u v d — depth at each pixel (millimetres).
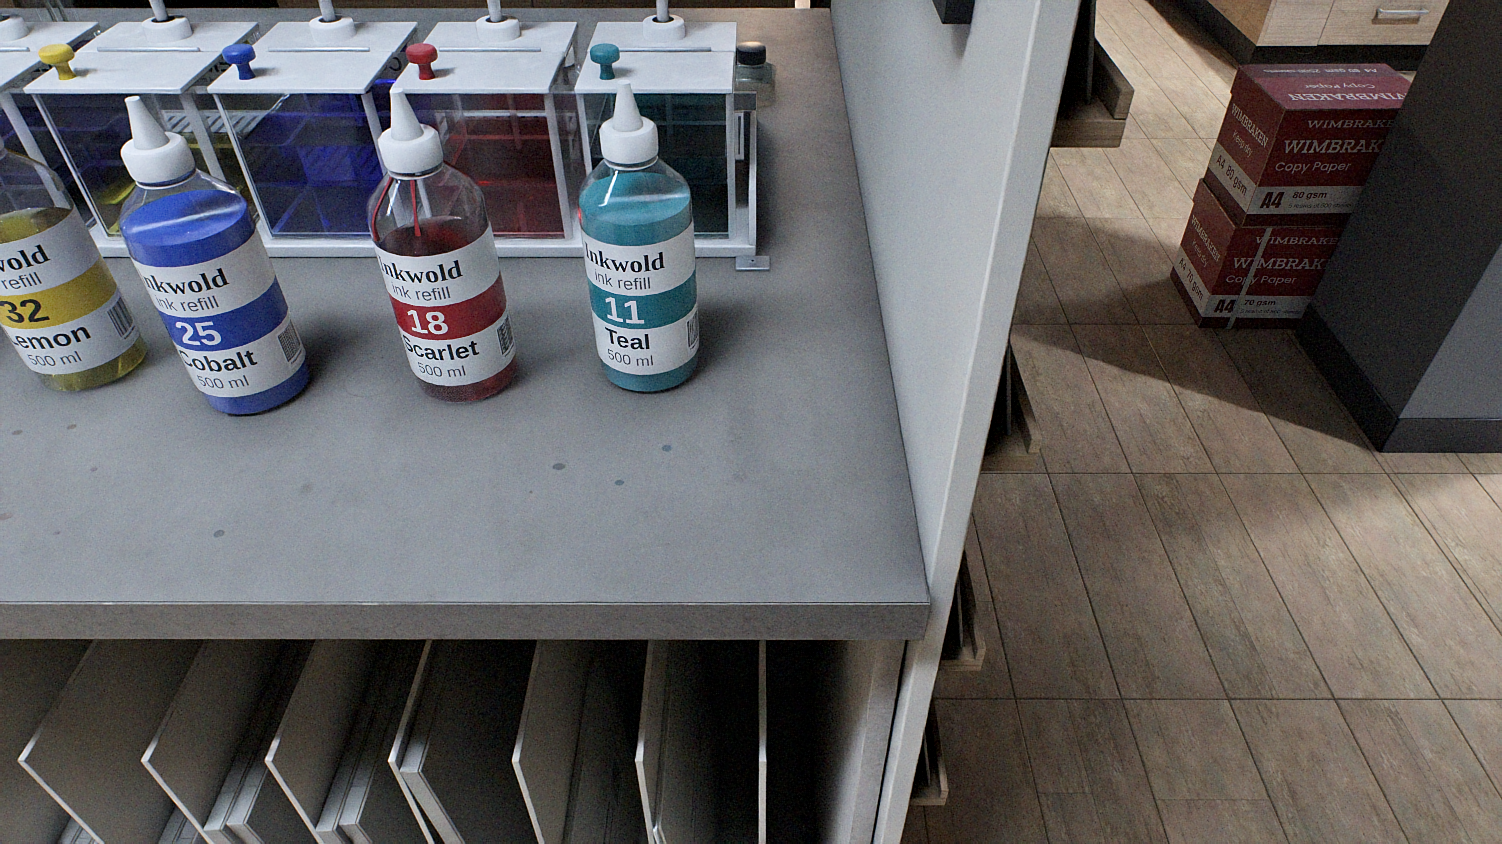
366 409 642
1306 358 2166
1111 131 375
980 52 406
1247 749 1436
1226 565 1707
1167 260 2484
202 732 826
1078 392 2075
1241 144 2066
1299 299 2194
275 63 733
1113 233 2588
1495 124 1628
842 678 842
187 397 652
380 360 683
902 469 598
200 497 580
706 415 638
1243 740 1447
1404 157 1857
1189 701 1498
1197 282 2260
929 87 527
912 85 585
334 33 762
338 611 523
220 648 854
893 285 666
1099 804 1371
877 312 728
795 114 1004
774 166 913
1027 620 1616
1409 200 1842
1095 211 2680
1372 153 1959
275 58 741
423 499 579
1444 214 1748
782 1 2380
